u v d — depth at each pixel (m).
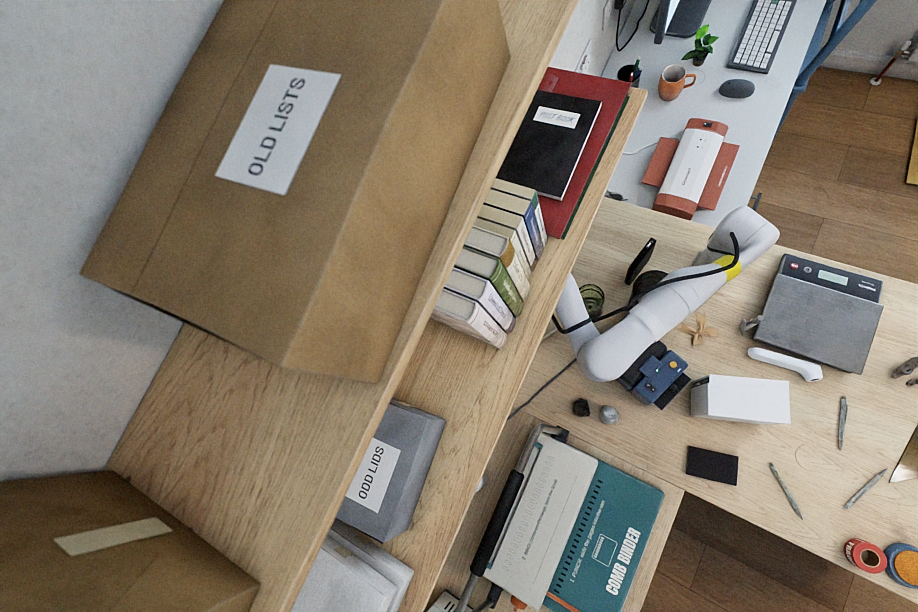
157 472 0.449
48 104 0.328
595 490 1.133
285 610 0.384
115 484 0.440
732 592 1.750
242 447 0.430
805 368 1.081
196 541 0.406
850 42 2.034
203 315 0.308
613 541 1.094
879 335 1.089
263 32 0.365
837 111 2.106
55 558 0.318
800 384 1.108
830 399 1.083
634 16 1.696
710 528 1.823
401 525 0.733
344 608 0.675
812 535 1.026
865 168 2.010
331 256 0.290
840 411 1.070
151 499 0.443
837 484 1.037
